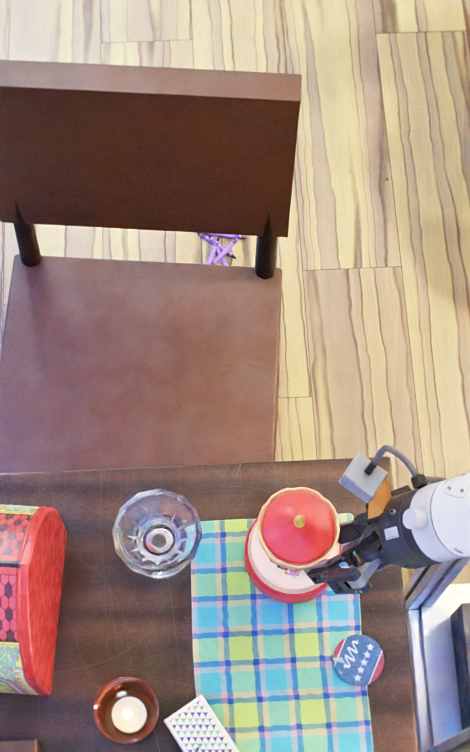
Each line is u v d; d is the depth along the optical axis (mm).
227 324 1869
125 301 1881
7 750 1344
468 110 2546
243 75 1558
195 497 1478
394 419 2306
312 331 2368
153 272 1899
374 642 1414
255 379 1838
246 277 1897
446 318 2379
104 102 1563
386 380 2333
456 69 2581
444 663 2000
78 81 1550
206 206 1746
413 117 2539
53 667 1403
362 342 2360
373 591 1440
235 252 2426
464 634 1917
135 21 2617
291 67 2579
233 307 1879
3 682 1311
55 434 1805
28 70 1557
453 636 2004
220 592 1437
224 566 1448
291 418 2305
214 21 2619
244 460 1794
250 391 1831
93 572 1445
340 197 2471
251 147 1628
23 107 1582
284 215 1758
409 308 2386
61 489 1481
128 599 1434
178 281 1894
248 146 1626
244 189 1708
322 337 2363
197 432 1808
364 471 1218
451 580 1840
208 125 1593
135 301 1881
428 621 2024
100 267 1901
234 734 1381
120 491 1480
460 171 2494
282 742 1378
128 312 1875
